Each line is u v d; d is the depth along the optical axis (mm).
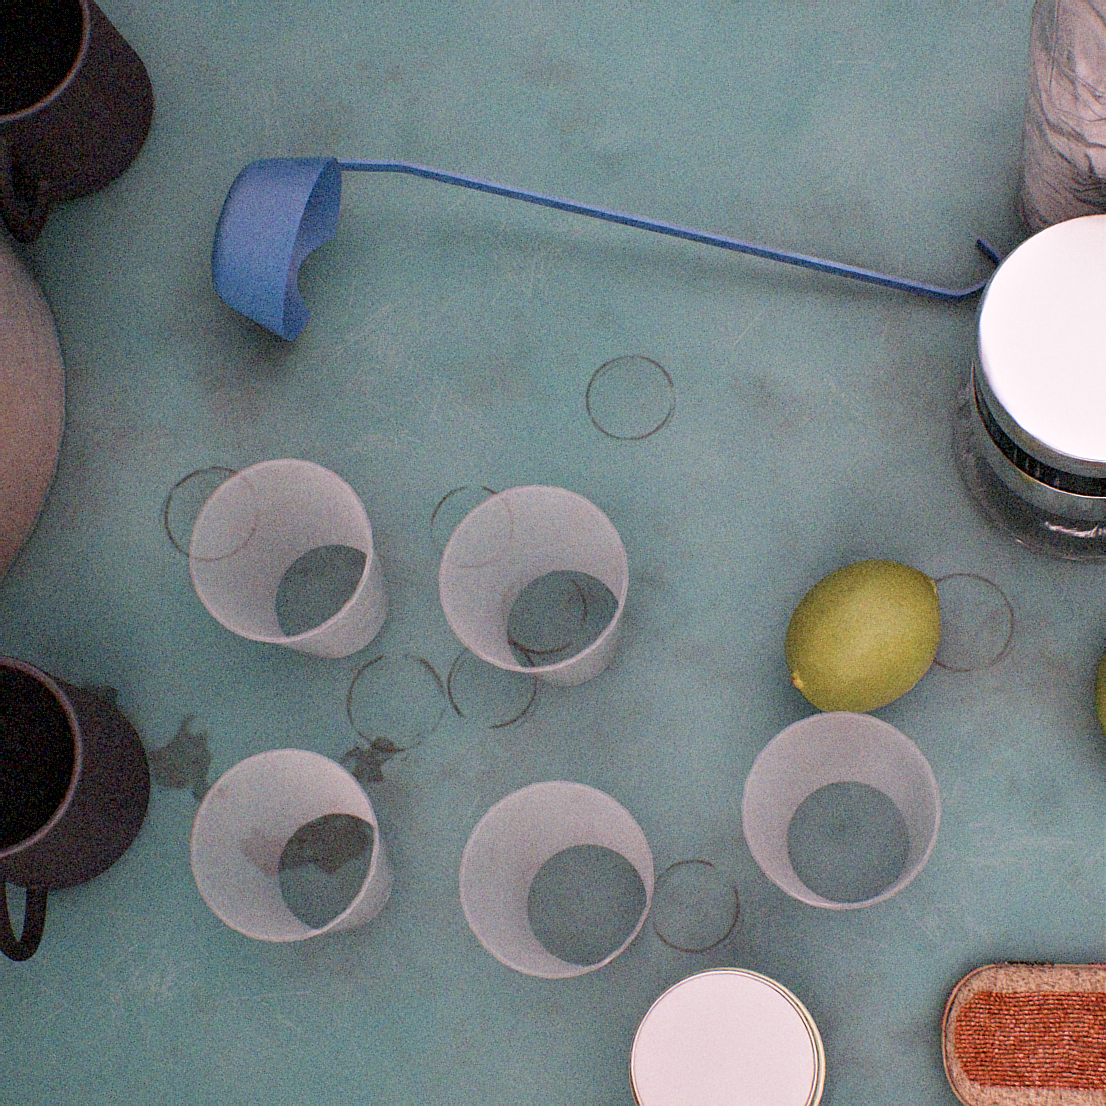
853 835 1106
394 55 1217
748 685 1126
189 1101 1117
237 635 1162
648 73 1198
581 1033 1102
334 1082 1111
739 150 1183
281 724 1150
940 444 1140
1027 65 1174
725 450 1152
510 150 1198
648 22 1204
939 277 1157
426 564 1158
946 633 1120
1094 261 1010
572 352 1172
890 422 1145
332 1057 1114
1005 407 1001
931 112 1175
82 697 1101
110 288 1210
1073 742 1102
